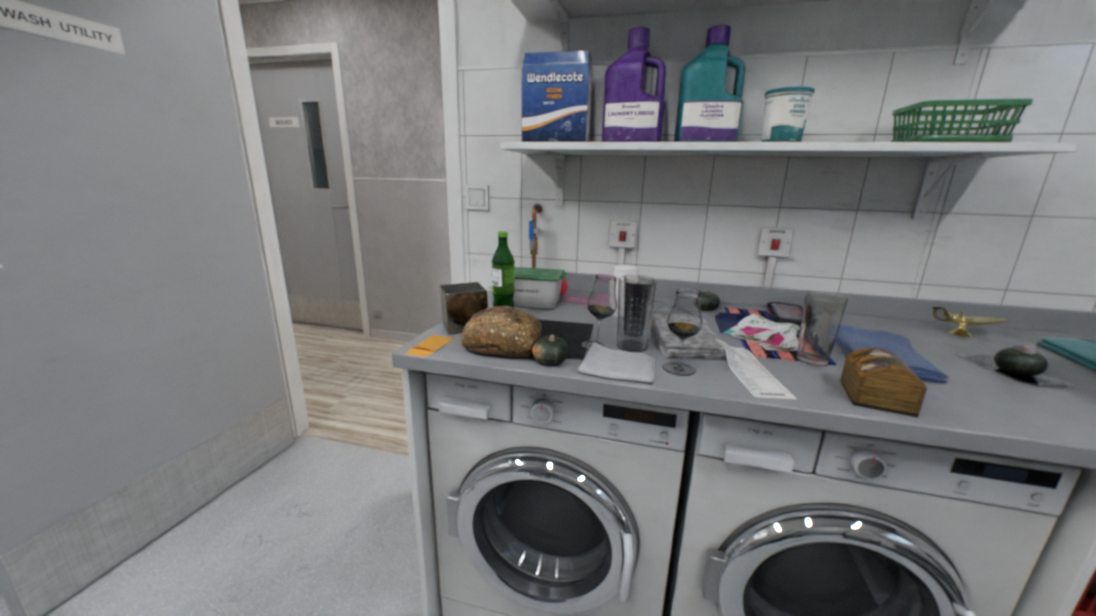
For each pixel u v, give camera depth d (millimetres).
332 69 2912
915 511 772
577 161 1322
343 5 2689
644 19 1174
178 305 1464
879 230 1169
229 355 1658
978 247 1123
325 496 1689
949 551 776
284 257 3476
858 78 1087
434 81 2678
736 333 1024
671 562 1078
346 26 2722
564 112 1152
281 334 1919
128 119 1279
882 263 1190
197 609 1243
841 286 1232
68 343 1200
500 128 1354
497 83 1317
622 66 1083
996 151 874
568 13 1182
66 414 1212
